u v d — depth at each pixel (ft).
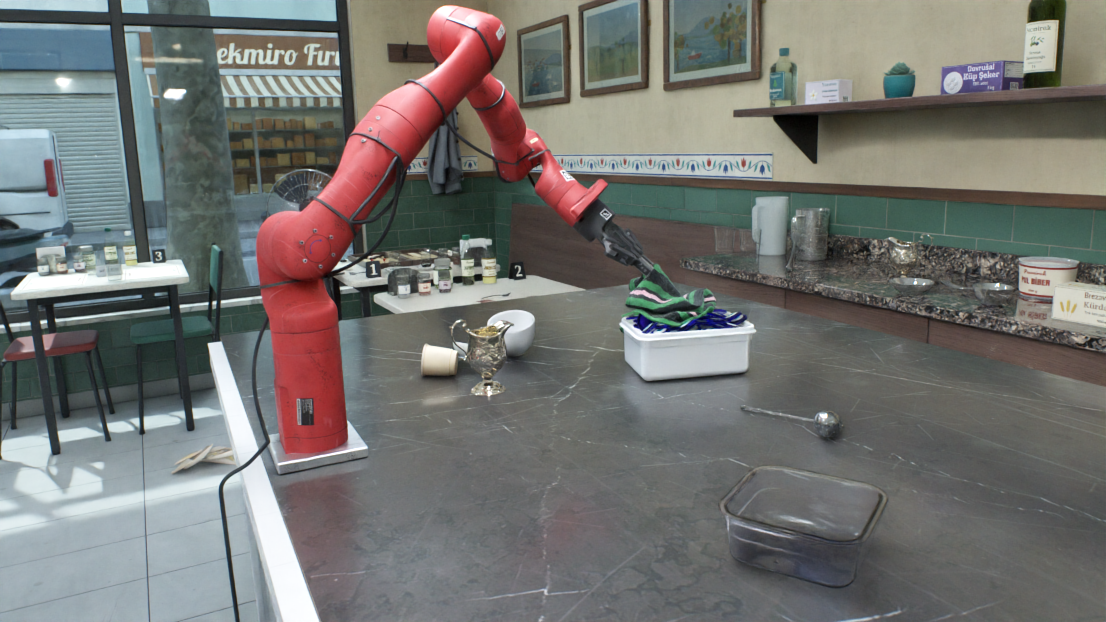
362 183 3.406
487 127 4.407
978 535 2.655
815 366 4.725
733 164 9.571
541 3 13.420
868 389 4.260
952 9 6.817
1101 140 5.860
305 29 14.031
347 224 3.371
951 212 7.064
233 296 14.110
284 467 3.339
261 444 3.695
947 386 4.266
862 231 7.981
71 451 11.002
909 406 3.969
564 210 4.690
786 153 8.796
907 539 2.648
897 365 4.692
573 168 13.055
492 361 4.301
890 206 7.644
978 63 6.072
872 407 3.972
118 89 12.769
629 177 11.597
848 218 8.123
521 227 14.614
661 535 2.737
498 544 2.707
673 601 2.336
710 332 4.485
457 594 2.405
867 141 7.799
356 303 15.001
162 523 8.773
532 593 2.400
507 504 3.011
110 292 10.937
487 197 16.026
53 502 9.350
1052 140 6.189
